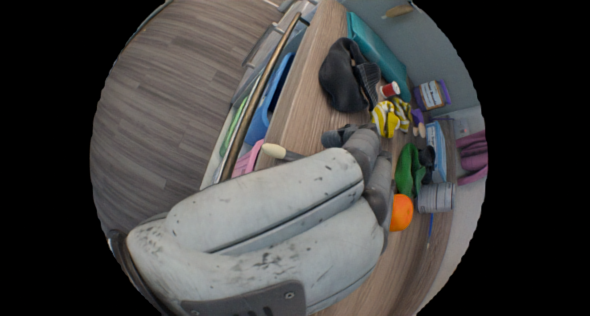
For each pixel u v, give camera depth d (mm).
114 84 639
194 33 993
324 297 54
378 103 293
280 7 1391
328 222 55
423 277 383
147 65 806
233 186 51
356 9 348
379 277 268
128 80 724
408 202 249
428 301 266
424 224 409
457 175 443
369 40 319
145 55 786
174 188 880
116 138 687
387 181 79
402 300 352
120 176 691
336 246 52
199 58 1015
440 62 355
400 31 350
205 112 1021
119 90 683
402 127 344
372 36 337
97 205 497
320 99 231
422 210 338
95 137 542
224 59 1111
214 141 1035
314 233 52
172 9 850
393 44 409
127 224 670
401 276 324
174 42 911
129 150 744
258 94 265
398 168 314
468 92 348
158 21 793
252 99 261
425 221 415
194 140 972
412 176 322
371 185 74
